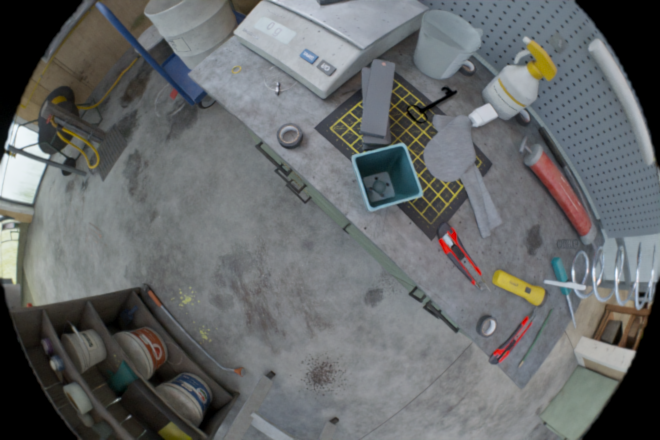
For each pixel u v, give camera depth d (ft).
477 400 4.287
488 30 1.277
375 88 1.346
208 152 4.650
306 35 1.431
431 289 1.571
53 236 4.562
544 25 0.803
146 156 4.662
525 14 0.864
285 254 4.525
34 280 4.458
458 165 1.574
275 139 1.635
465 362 4.366
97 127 4.457
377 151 1.322
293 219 4.562
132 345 3.223
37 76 1.636
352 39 1.327
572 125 1.259
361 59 1.466
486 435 4.184
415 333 4.422
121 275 4.499
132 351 3.215
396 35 1.484
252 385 4.360
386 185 1.602
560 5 0.486
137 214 4.582
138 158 4.662
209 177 4.618
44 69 1.863
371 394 4.343
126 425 2.219
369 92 1.345
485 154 1.626
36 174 4.245
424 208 1.593
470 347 4.387
